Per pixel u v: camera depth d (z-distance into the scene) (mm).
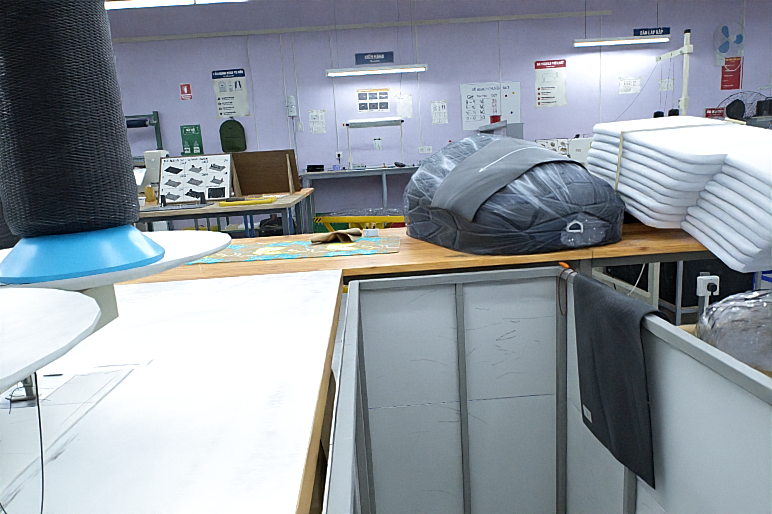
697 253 1269
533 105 6919
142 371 663
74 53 202
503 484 1301
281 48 6641
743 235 1098
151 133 6780
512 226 1209
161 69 6642
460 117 6908
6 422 543
